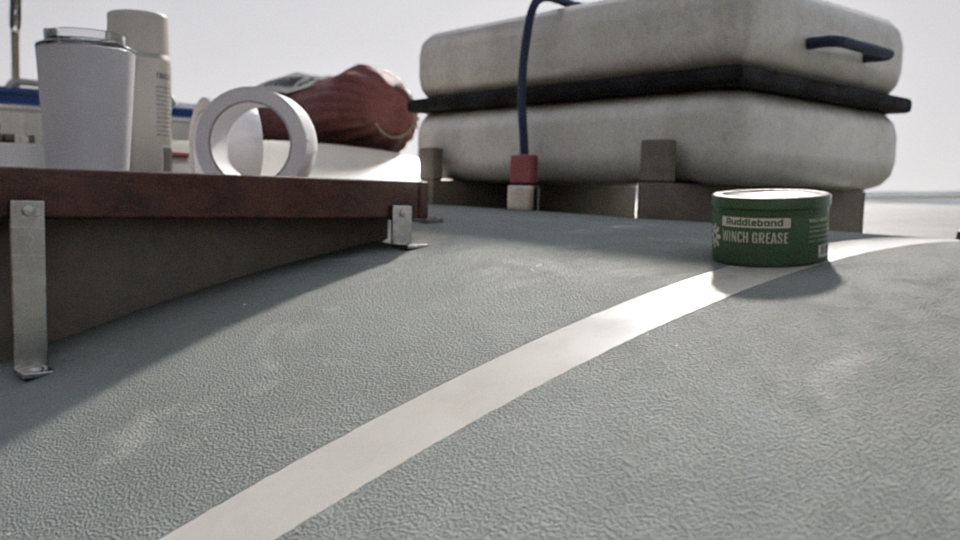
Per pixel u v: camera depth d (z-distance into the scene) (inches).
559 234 32.07
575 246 29.10
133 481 16.50
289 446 16.54
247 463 16.22
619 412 15.50
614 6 42.99
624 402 15.85
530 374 17.75
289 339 22.42
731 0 38.06
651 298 21.59
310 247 31.72
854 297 20.04
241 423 17.95
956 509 11.35
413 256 29.76
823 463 12.88
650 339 18.68
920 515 11.35
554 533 12.39
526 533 12.51
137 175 25.74
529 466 14.23
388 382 18.56
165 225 28.22
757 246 23.75
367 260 29.95
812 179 43.45
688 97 40.15
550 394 16.68
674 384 16.26
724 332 18.54
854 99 44.03
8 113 77.02
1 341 25.42
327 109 67.07
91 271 26.87
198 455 16.95
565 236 31.47
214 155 33.00
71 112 30.29
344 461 15.56
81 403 20.89
